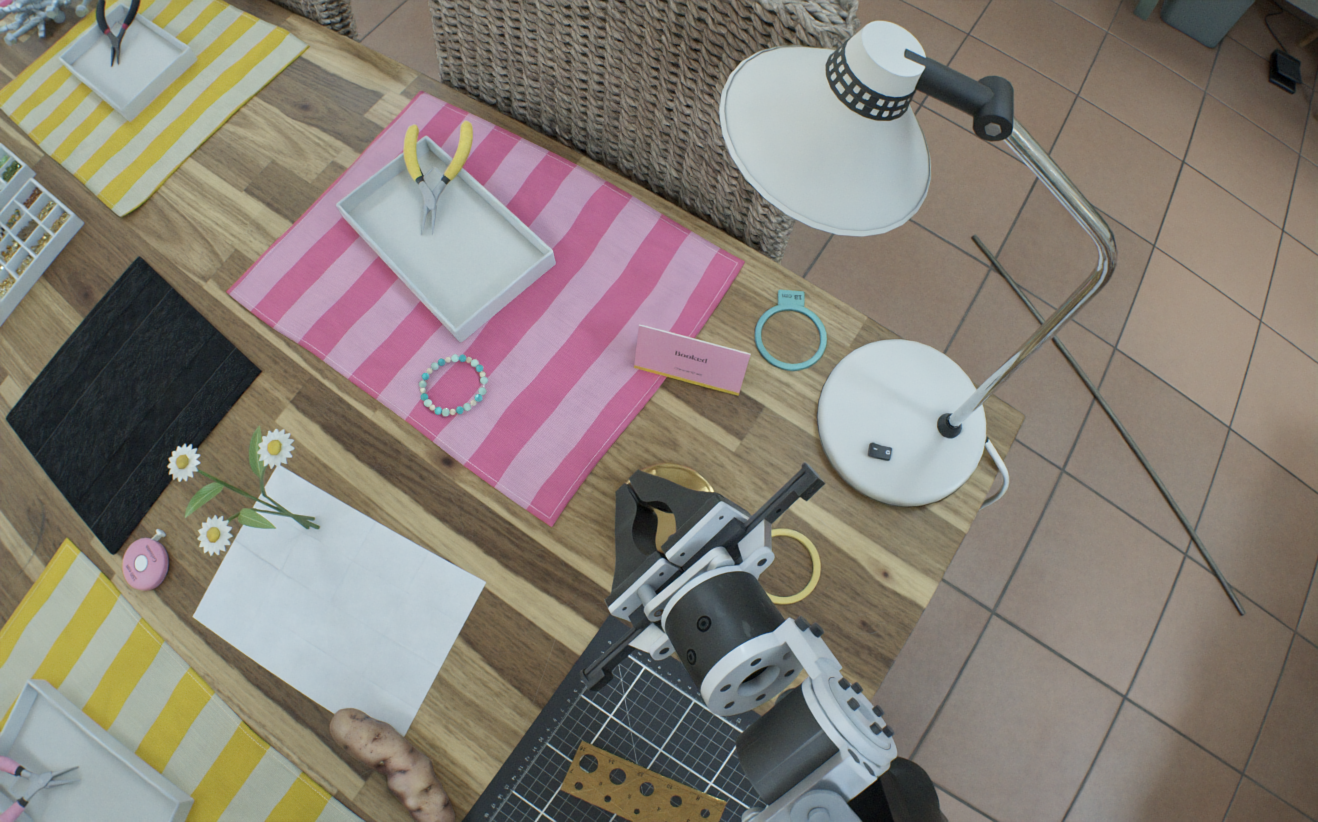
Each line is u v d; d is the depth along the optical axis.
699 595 0.385
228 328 0.755
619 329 0.745
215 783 0.603
